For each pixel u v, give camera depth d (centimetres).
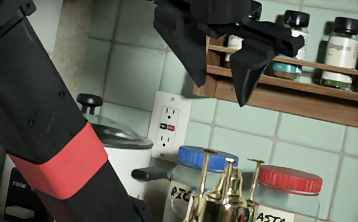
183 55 68.4
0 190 102.8
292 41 59.9
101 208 52.5
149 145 103.3
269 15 110.4
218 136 113.6
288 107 107.5
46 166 48.2
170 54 117.8
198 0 61.8
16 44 44.7
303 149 107.5
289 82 101.1
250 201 77.3
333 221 105.2
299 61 100.6
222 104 113.5
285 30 62.6
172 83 117.5
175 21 66.1
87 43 125.0
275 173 90.6
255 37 62.4
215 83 112.3
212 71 106.3
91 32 124.7
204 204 76.4
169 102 116.9
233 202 77.5
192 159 96.2
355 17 104.5
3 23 41.9
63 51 127.6
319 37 106.8
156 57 118.9
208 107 114.5
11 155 50.7
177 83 117.1
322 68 99.3
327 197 105.6
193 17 65.5
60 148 48.7
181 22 66.8
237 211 75.8
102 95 123.4
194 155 95.9
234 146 112.4
